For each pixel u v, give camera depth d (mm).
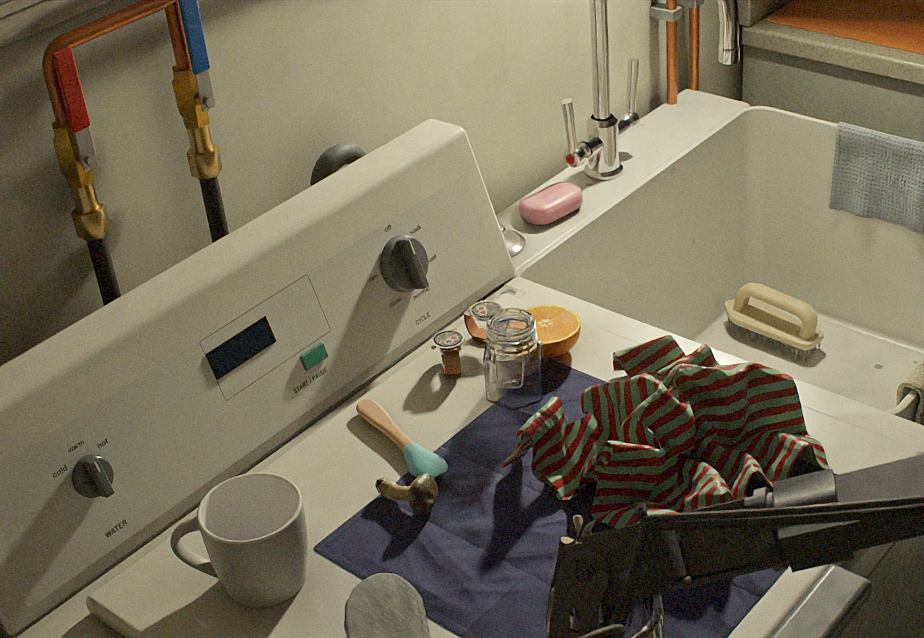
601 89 1764
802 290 2060
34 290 1272
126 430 1198
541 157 1844
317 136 1500
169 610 1112
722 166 1957
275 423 1310
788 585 1077
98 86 1256
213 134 1383
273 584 1086
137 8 1218
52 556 1151
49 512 1148
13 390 1132
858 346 1983
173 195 1368
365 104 1543
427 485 1173
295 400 1326
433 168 1445
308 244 1333
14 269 1248
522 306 1445
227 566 1073
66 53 1150
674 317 1965
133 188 1326
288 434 1321
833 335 2011
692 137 1906
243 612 1103
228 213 1434
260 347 1294
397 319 1414
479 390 1327
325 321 1349
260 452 1298
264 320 1297
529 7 1720
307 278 1333
